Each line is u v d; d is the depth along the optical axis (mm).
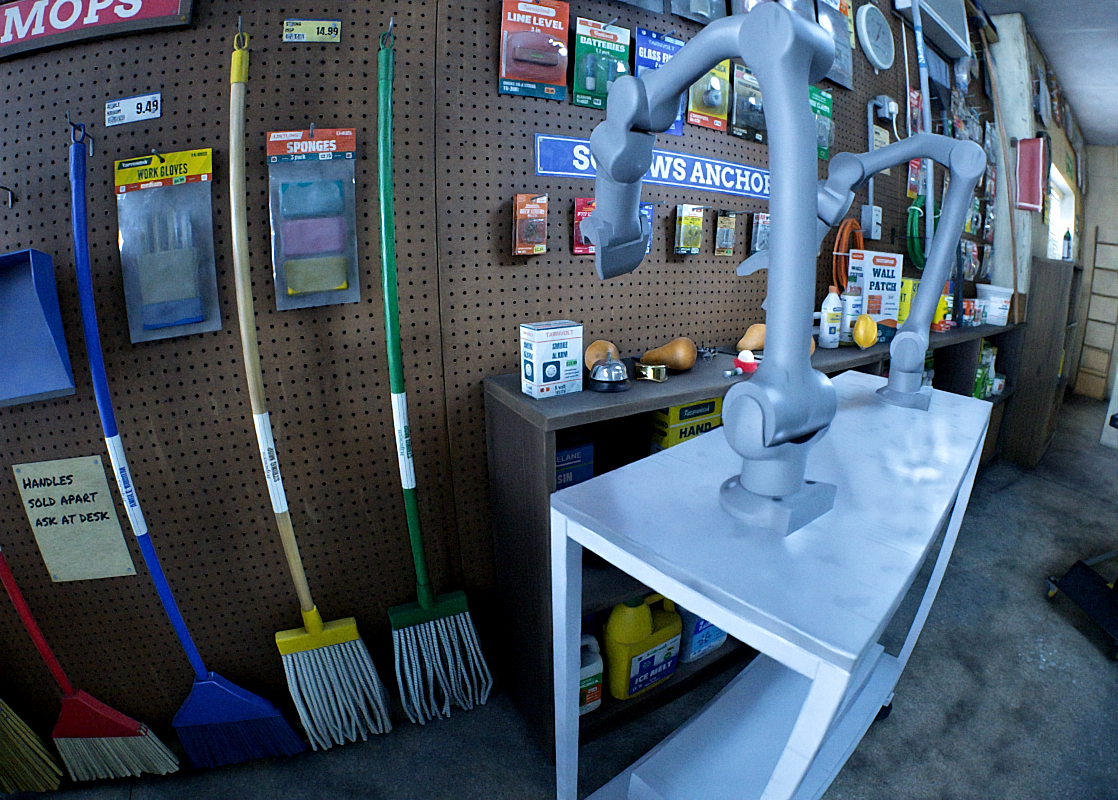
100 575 689
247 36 580
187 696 766
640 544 433
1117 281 3329
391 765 984
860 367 1308
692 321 1220
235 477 801
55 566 637
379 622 1009
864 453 601
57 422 613
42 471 606
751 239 1256
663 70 499
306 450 858
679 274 1166
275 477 769
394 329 814
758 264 925
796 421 432
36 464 598
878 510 460
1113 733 676
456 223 893
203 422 754
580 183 989
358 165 782
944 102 1583
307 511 882
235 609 844
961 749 853
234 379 767
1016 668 1043
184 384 724
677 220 1113
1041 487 2086
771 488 459
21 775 515
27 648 609
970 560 1617
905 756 890
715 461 600
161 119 597
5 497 570
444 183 863
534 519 859
